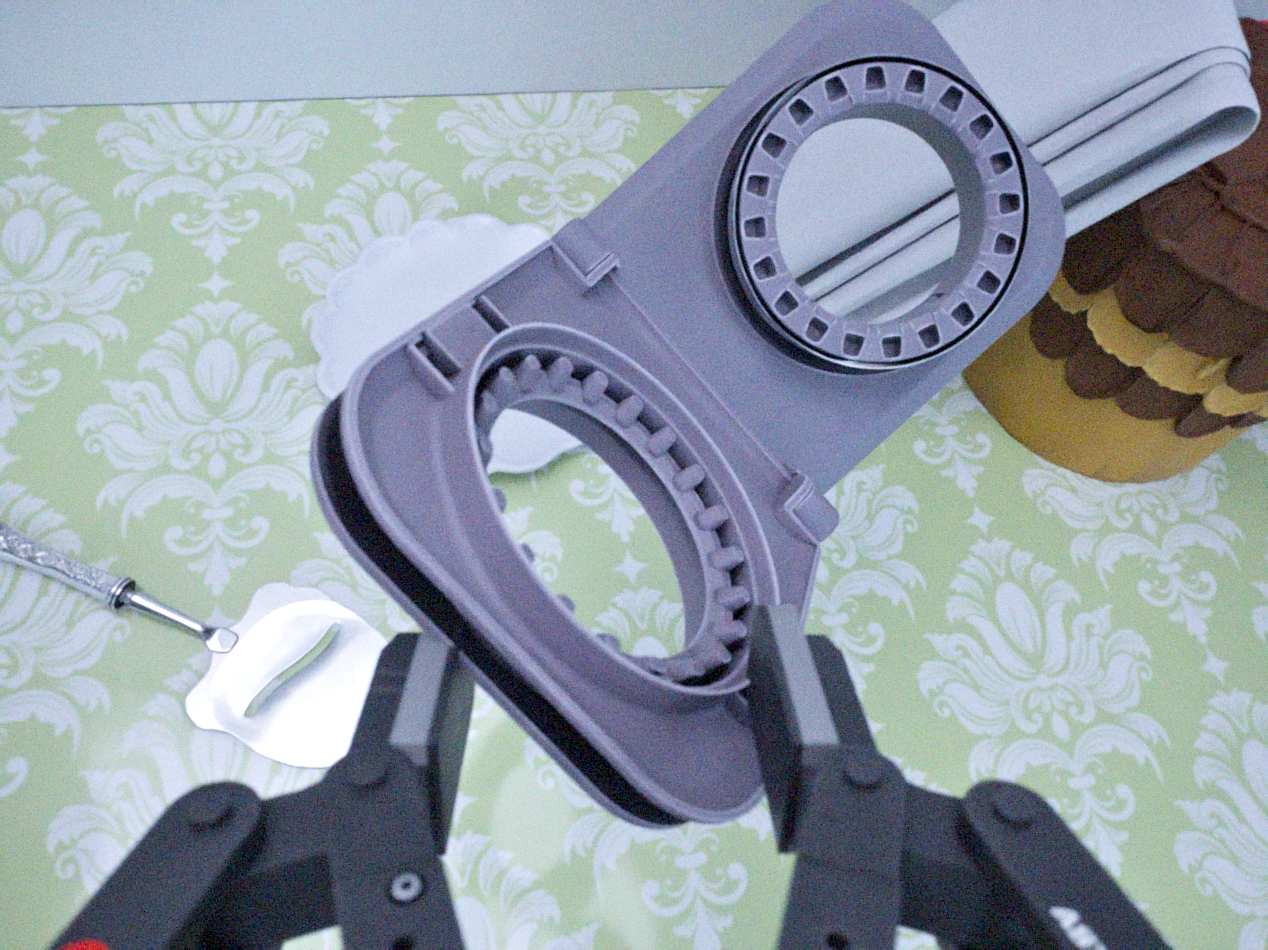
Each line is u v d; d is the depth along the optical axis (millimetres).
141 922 105
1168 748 413
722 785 164
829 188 416
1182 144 320
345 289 451
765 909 362
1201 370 380
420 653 150
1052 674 422
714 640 186
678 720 165
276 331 450
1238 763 415
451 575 143
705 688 168
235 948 121
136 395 425
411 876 105
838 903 104
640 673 151
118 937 103
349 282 453
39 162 476
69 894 335
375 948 97
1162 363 387
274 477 416
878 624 422
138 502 403
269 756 362
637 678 152
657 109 551
